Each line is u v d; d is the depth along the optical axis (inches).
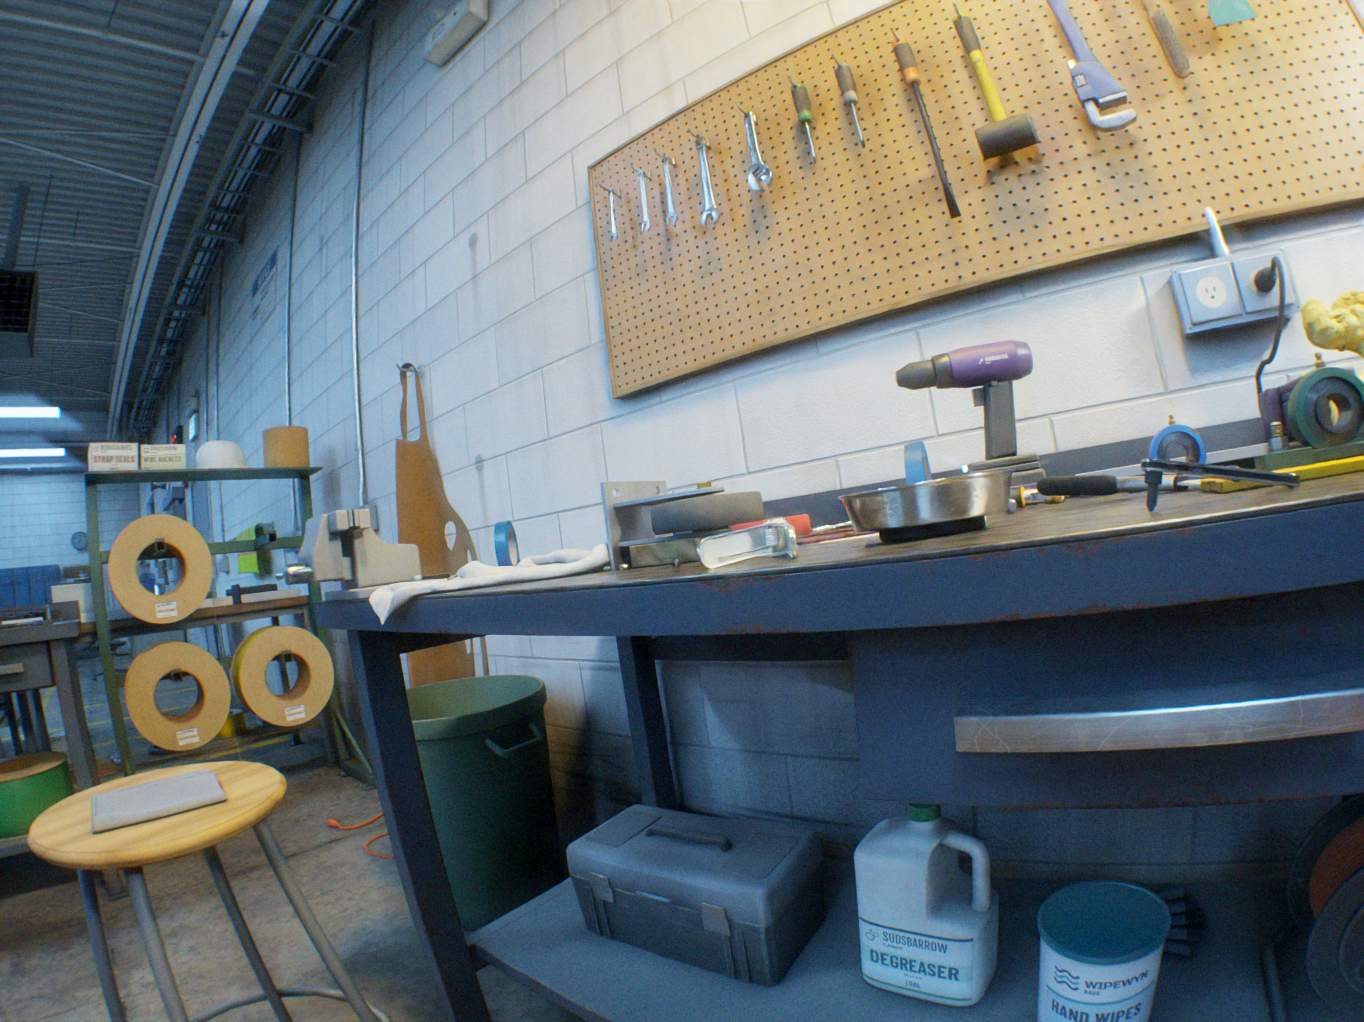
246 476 92.69
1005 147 34.04
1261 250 26.21
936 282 39.87
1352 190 22.49
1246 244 28.01
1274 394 24.53
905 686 15.65
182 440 220.45
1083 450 35.40
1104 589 11.01
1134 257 32.57
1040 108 34.04
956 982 24.90
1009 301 37.90
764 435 50.04
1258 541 9.09
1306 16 21.66
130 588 69.78
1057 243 34.66
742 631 16.35
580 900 37.65
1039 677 13.53
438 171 79.92
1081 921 21.59
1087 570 11.22
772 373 49.31
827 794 47.67
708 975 31.63
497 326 70.98
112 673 70.72
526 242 67.44
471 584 26.73
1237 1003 17.79
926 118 37.10
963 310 39.88
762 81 46.83
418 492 78.89
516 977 33.46
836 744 47.12
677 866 34.02
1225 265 27.47
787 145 45.95
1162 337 32.04
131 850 16.72
